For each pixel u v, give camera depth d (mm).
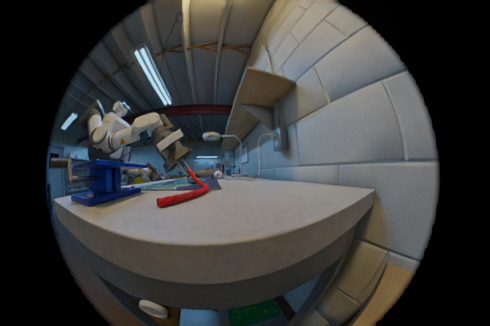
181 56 782
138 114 1540
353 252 160
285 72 411
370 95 96
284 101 484
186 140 4190
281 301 416
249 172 1138
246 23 413
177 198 119
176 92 1518
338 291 141
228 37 623
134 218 60
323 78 224
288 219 78
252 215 92
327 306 138
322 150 311
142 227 52
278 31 298
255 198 157
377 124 108
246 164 1245
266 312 293
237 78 1459
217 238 56
